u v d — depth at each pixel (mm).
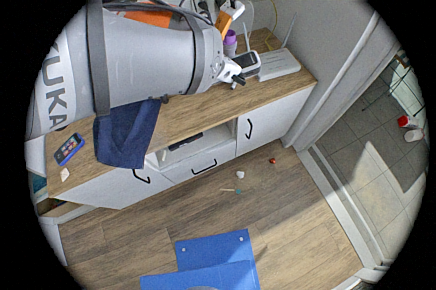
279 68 657
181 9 216
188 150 804
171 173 828
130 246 1001
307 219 1041
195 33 199
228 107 631
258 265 951
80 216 1070
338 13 477
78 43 118
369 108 1350
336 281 892
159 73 184
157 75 184
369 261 914
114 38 139
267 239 1006
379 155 1187
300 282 905
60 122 141
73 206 948
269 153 1217
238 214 1066
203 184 1144
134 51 155
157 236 1024
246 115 663
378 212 1032
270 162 1177
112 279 921
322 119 843
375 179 1119
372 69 531
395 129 1268
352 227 1003
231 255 966
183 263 953
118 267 951
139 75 170
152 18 206
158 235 1027
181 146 800
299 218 1046
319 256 955
